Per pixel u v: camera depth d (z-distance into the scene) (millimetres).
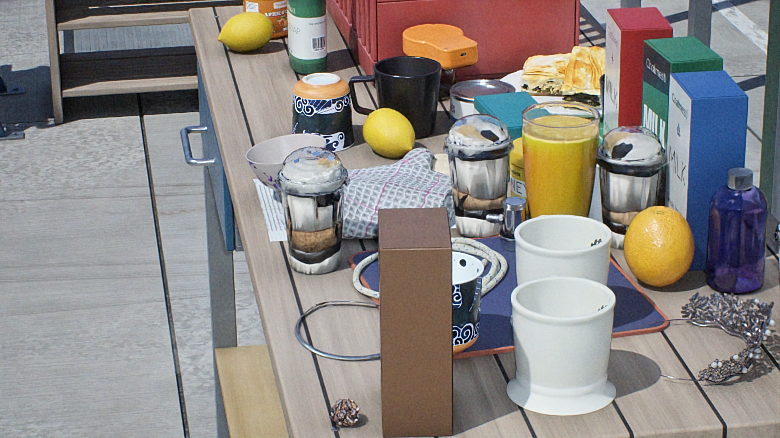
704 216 2209
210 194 3303
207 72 2920
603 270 2054
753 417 1910
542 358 1909
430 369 1858
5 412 3766
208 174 3289
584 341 1899
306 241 2218
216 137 2763
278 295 2187
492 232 2319
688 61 2279
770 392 1958
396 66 2677
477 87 2708
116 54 5530
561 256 2025
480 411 1930
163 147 5097
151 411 3762
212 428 3696
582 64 2732
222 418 3456
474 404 1943
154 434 3678
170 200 4757
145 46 5883
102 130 5223
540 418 1915
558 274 2034
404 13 2807
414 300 1831
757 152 5002
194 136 5170
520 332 1919
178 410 3764
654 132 2351
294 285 2211
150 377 3893
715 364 1950
